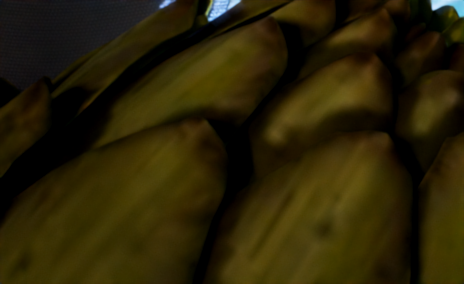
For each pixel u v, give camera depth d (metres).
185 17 0.125
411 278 0.108
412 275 0.108
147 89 0.118
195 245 0.104
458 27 0.134
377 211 0.106
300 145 0.111
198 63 0.116
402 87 0.117
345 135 0.108
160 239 0.104
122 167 0.108
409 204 0.108
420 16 0.135
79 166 0.111
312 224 0.105
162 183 0.105
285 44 0.116
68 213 0.108
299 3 0.124
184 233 0.104
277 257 0.104
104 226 0.105
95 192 0.107
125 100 0.119
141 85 0.120
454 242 0.110
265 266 0.104
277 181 0.107
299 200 0.106
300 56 0.120
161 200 0.105
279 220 0.105
